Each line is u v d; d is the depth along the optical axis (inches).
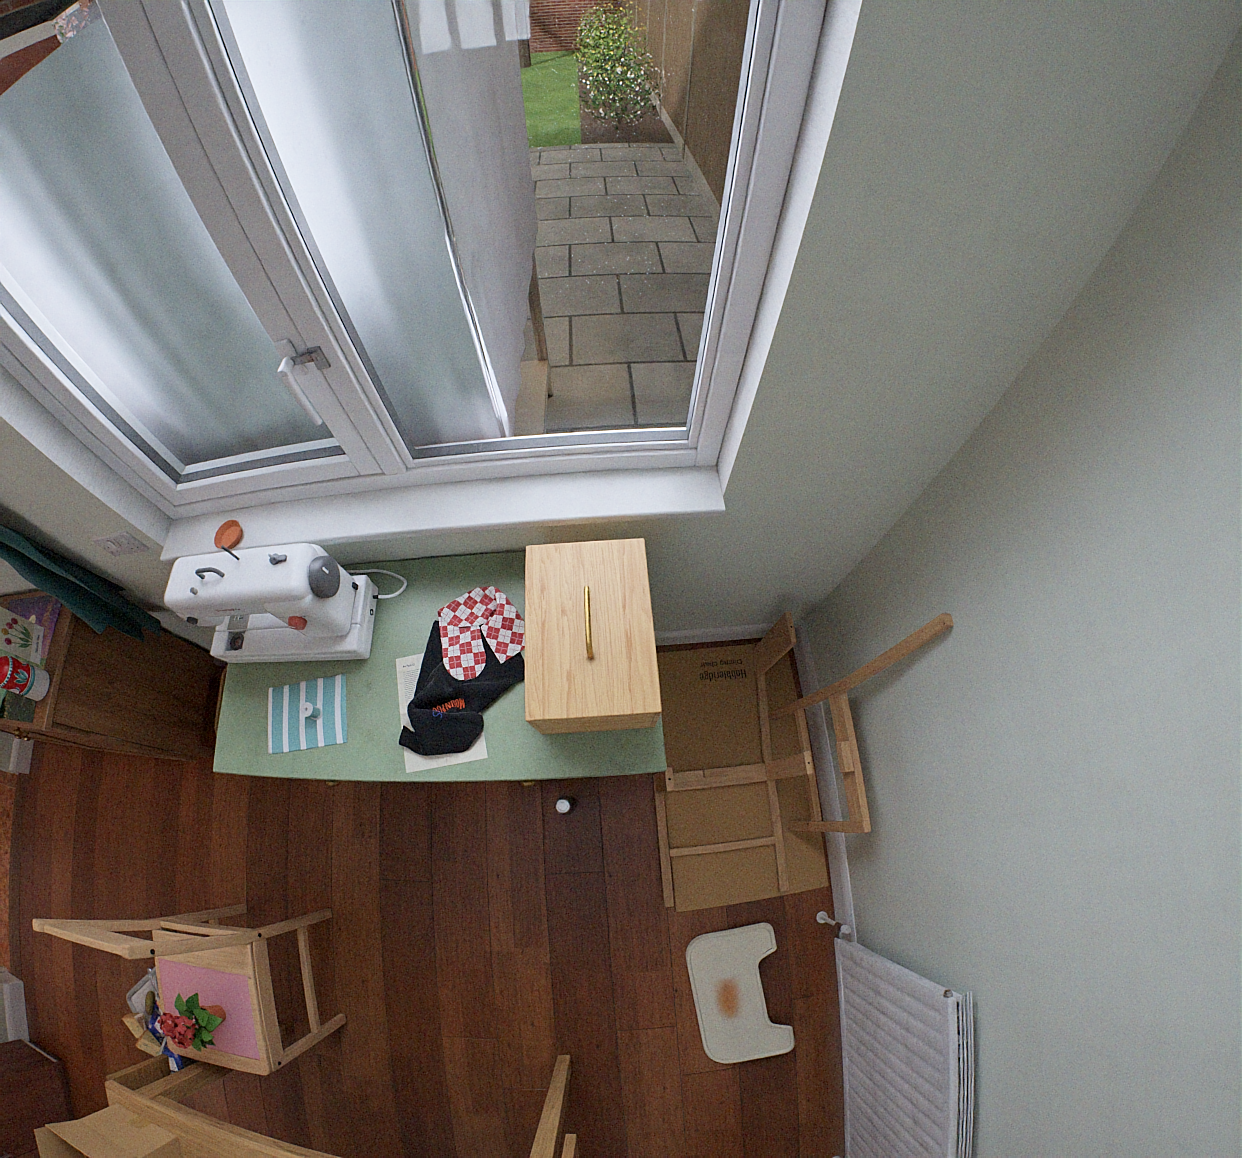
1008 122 11.52
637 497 36.56
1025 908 24.17
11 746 52.06
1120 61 7.28
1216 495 12.96
